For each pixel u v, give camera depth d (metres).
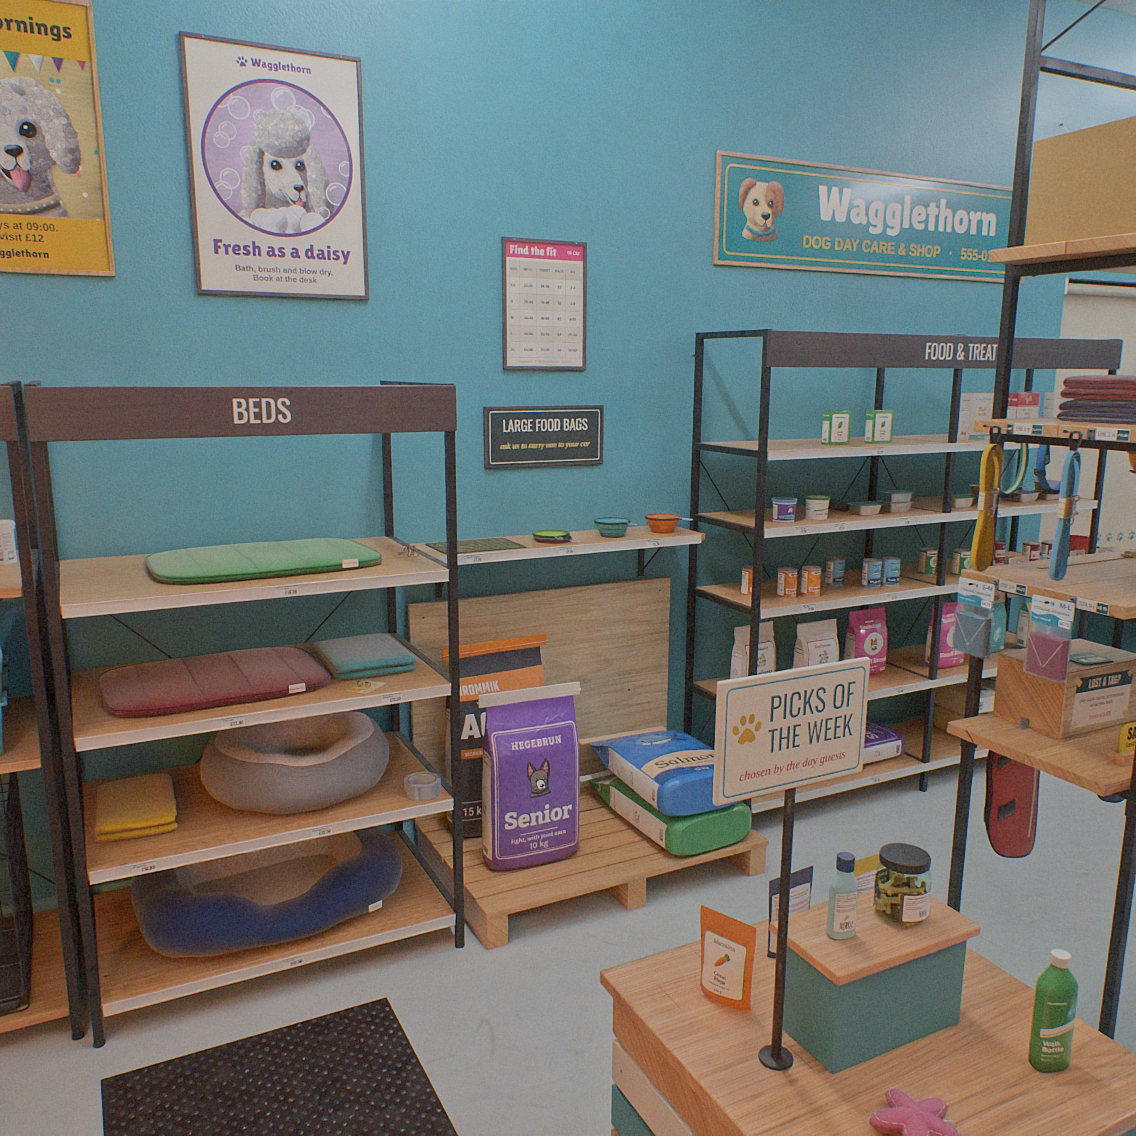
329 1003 2.775
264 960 2.771
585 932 3.131
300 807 2.781
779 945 1.639
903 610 4.588
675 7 3.507
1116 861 3.604
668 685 4.047
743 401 3.956
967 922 1.748
